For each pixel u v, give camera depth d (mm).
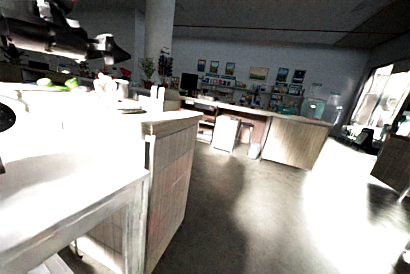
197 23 6614
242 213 1383
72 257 842
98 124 550
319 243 1204
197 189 1615
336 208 1696
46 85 820
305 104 6798
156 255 764
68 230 203
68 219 197
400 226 1576
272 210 1489
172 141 638
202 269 890
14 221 178
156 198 619
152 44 4537
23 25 230
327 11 4419
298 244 1163
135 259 362
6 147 325
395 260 1167
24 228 172
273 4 4516
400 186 2129
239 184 1846
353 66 6340
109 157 355
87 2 6403
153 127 463
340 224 1456
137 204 317
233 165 2340
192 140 883
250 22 5772
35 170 269
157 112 689
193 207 1355
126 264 372
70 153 344
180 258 928
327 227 1388
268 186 1912
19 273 166
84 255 860
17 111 571
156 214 654
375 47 5900
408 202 2114
